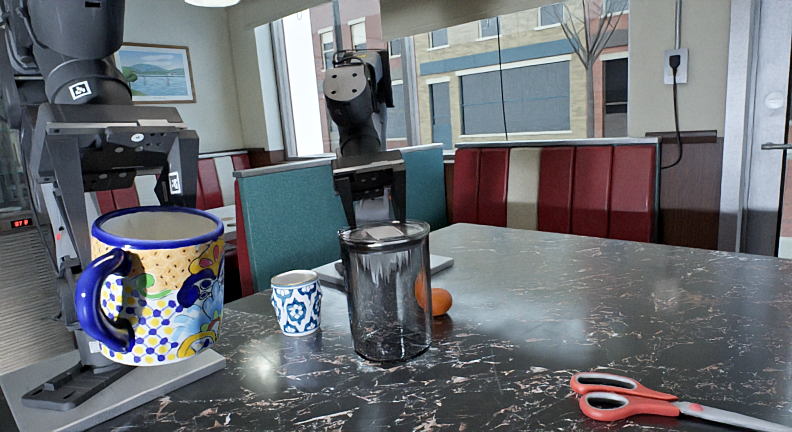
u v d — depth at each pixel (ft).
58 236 1.802
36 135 1.115
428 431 1.493
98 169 1.207
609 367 1.780
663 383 1.648
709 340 1.918
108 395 1.752
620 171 5.529
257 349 2.153
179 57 10.133
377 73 2.790
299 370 1.937
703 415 1.429
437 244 3.753
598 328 2.106
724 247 5.312
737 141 5.038
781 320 2.038
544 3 5.929
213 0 7.810
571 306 2.368
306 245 5.532
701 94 5.206
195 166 1.296
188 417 1.658
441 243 3.775
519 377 1.763
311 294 2.233
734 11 4.832
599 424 1.460
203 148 10.747
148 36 9.655
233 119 11.269
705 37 5.077
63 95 1.187
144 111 1.232
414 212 7.059
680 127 5.405
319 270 3.138
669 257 3.001
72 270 1.786
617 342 1.966
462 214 7.016
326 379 1.852
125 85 1.294
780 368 1.678
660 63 5.408
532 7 6.039
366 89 2.061
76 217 1.082
